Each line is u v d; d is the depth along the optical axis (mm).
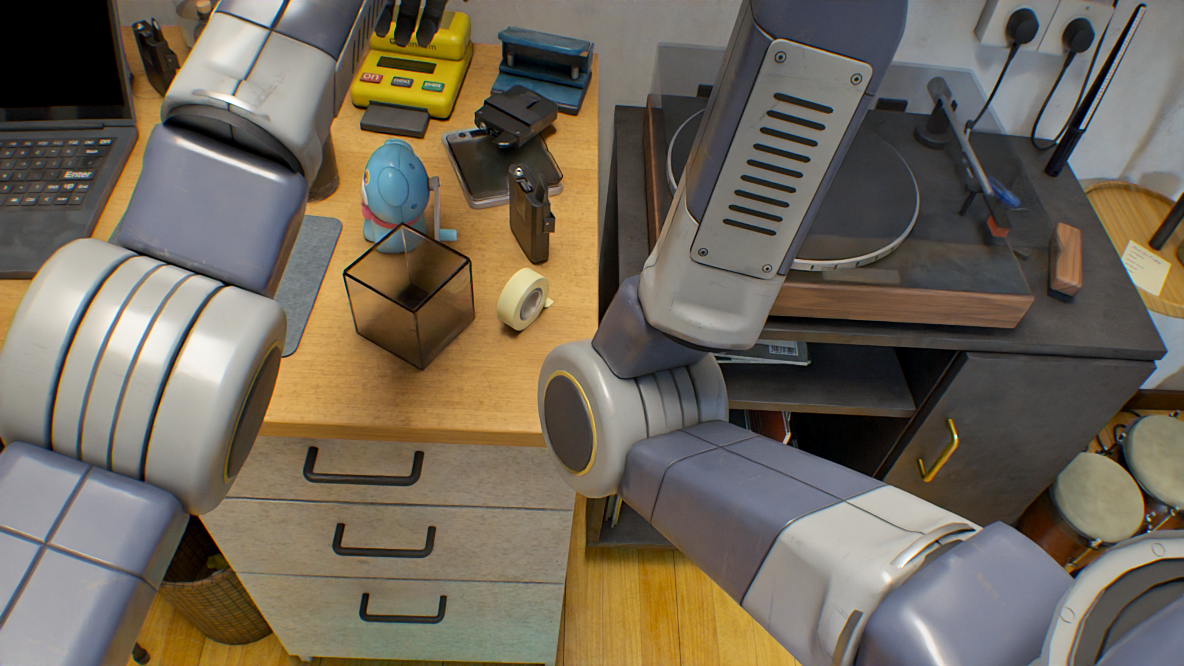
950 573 283
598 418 426
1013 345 907
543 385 478
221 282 333
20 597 237
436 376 705
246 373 293
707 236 343
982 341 902
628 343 407
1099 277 988
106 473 283
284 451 740
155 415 283
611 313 417
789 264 354
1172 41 1056
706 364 458
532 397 700
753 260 349
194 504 299
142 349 279
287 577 957
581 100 969
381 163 727
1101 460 1397
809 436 1428
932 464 1090
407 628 1087
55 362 270
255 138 325
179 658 1229
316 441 727
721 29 1061
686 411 444
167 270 307
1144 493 1387
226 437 291
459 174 866
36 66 813
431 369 710
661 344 398
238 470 329
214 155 325
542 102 911
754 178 324
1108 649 200
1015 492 1153
